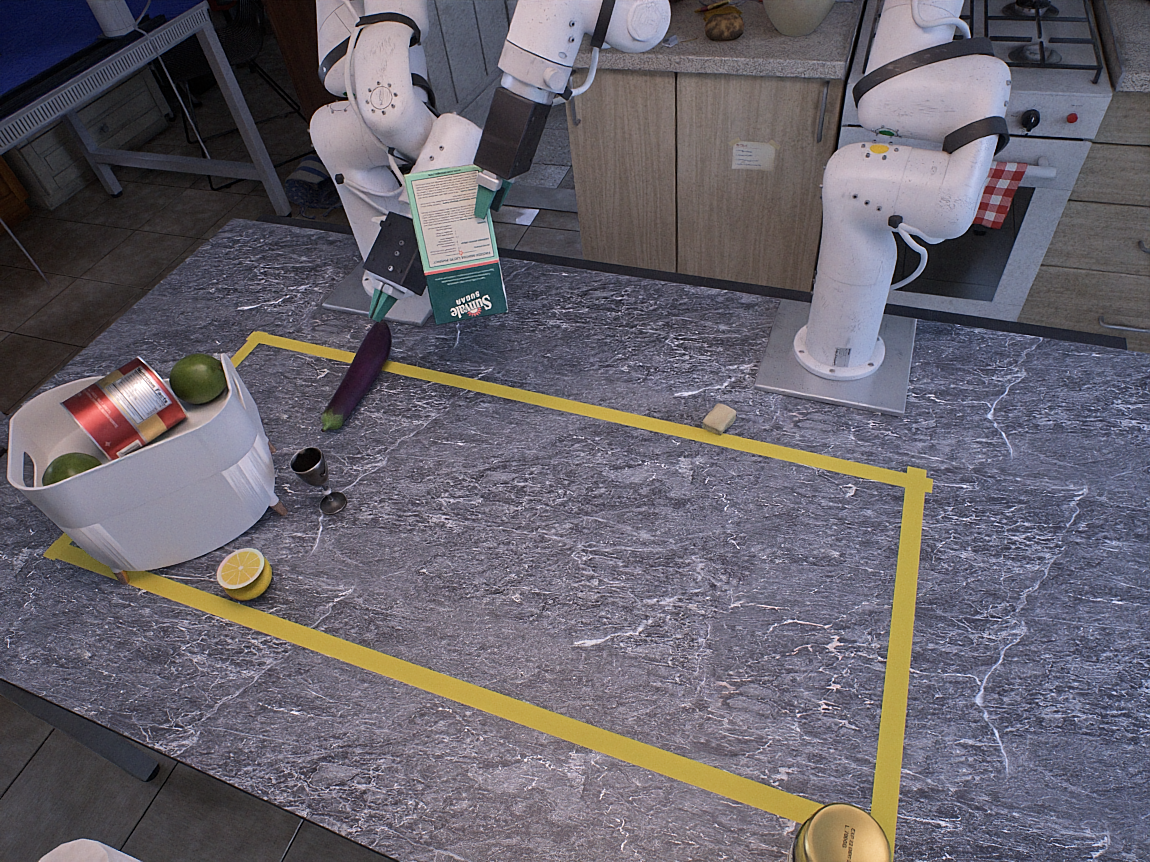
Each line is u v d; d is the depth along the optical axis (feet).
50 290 9.634
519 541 3.094
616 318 3.978
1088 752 2.337
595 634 2.781
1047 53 5.208
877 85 2.824
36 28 8.250
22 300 9.548
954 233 2.802
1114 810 2.224
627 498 3.182
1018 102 5.057
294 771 2.561
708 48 5.752
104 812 5.137
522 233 9.347
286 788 2.525
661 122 6.292
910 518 2.968
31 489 2.678
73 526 2.849
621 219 7.137
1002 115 2.699
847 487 3.100
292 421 3.716
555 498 3.223
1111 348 3.460
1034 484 3.013
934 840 2.223
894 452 3.194
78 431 3.192
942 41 2.772
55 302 9.435
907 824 2.258
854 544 2.918
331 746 2.605
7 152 10.413
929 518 2.960
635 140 6.492
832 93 5.660
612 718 2.567
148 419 2.948
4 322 9.259
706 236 6.954
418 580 3.020
